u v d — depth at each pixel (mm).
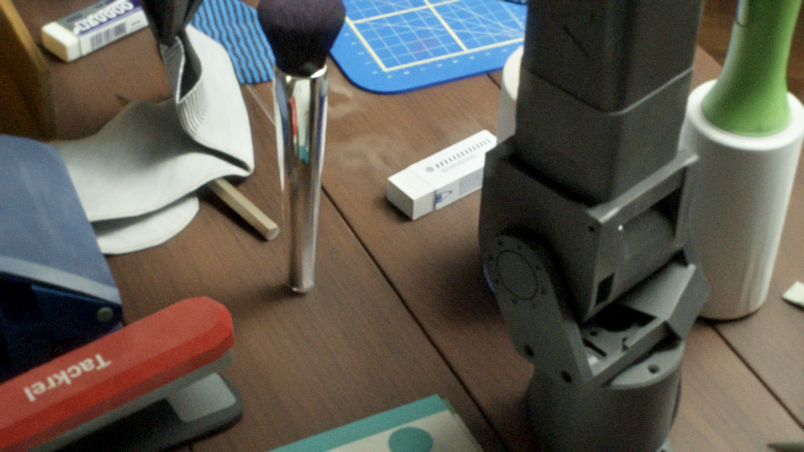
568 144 655
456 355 804
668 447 750
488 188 694
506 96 773
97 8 986
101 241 850
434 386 788
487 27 1006
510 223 694
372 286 838
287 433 763
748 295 818
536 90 654
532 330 699
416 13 1014
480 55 984
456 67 974
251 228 867
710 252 800
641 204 672
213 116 891
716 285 811
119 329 803
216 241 859
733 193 776
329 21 729
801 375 801
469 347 808
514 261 687
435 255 857
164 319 737
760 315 831
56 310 761
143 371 720
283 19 725
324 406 776
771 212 788
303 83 746
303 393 782
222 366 751
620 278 689
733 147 761
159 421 757
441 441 756
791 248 870
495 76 974
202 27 992
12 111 917
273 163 908
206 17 999
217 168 881
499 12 1018
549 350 697
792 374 802
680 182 687
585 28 622
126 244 852
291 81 747
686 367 803
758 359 808
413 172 883
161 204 864
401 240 864
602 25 615
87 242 793
